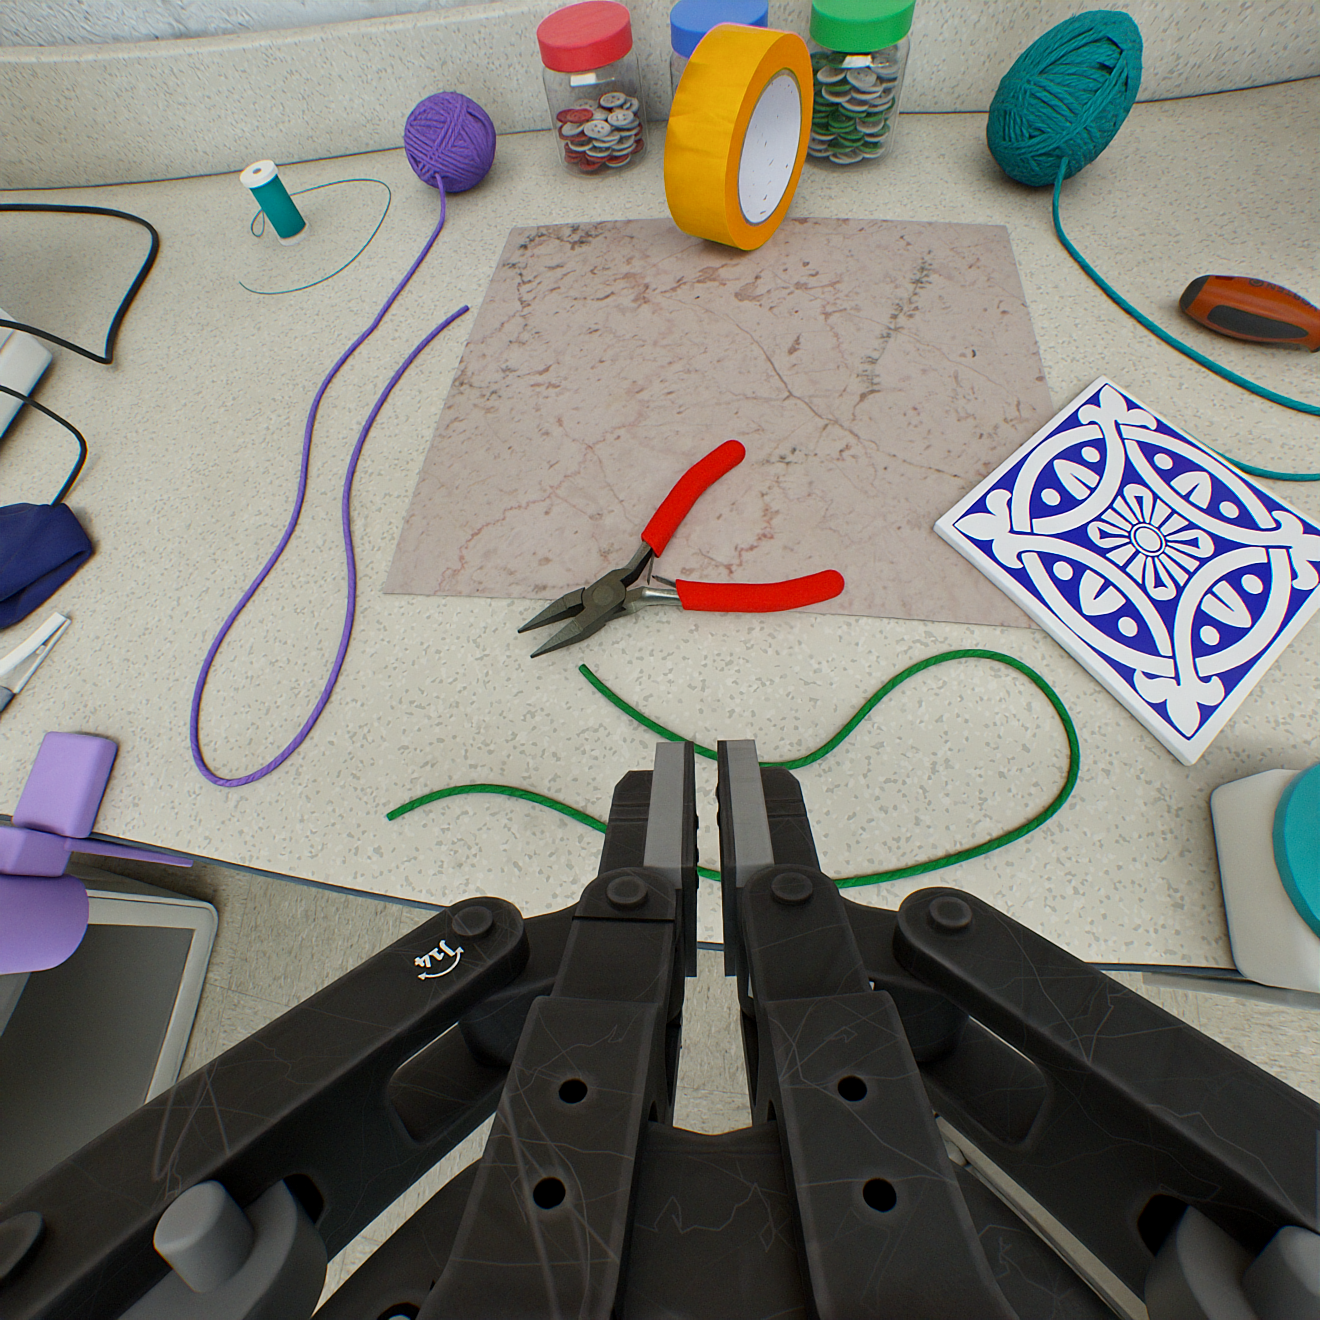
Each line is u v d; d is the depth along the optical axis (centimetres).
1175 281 33.7
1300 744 23.6
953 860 23.7
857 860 24.5
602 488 32.0
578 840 26.1
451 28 40.7
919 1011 7.1
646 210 40.8
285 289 42.9
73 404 41.7
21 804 28.2
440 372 36.9
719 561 29.7
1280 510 26.8
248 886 103.1
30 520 35.9
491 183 44.6
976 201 38.0
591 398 34.3
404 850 26.7
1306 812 18.6
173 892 97.3
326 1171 5.8
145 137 49.3
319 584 32.2
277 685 30.4
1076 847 23.5
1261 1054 76.8
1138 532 27.2
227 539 34.3
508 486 32.7
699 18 34.7
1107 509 27.8
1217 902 22.0
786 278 36.4
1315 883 17.8
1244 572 25.9
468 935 7.3
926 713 26.3
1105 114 32.8
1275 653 24.4
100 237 50.2
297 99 45.6
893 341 33.7
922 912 7.3
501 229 41.9
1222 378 30.8
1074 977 6.1
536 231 41.0
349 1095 5.8
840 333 34.2
